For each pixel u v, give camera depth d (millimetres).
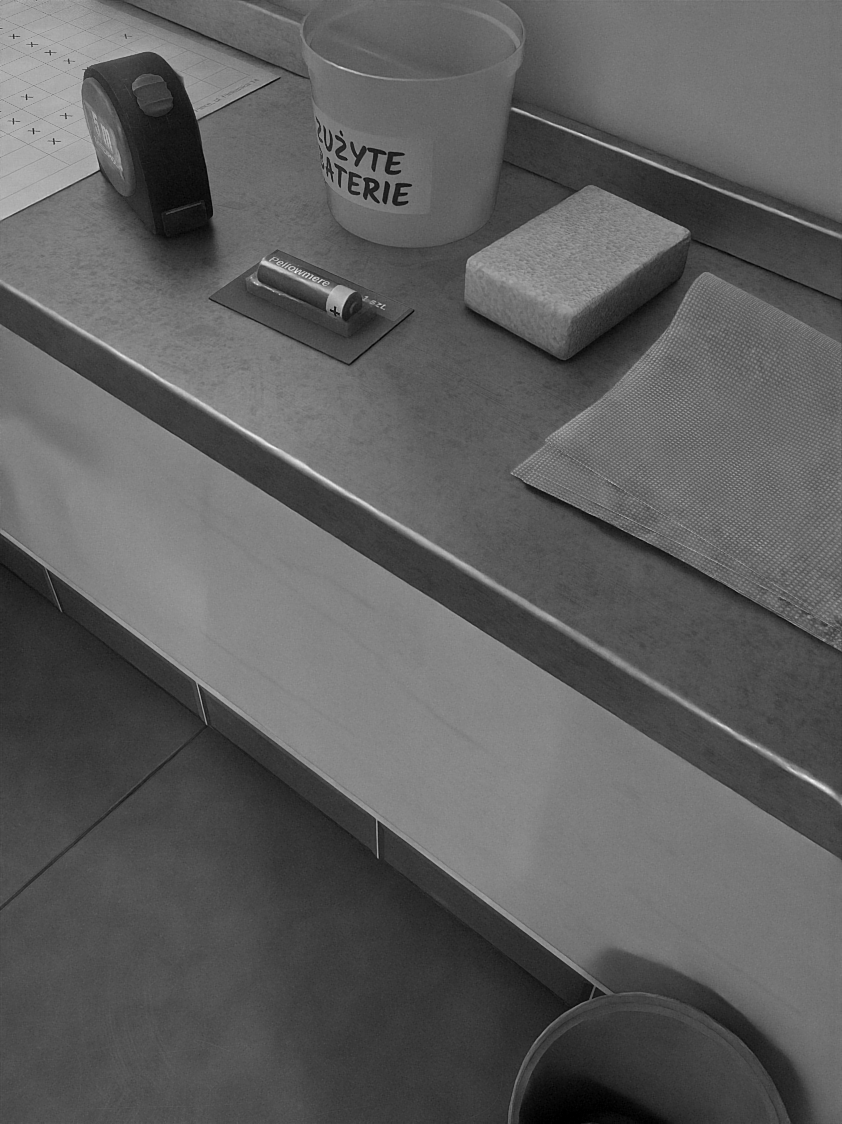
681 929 971
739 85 487
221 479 1032
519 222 543
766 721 353
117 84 492
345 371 466
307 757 1314
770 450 425
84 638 1560
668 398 444
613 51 517
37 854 1343
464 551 400
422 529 406
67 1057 1190
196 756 1436
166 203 517
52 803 1389
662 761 836
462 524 408
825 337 445
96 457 1192
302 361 470
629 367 470
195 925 1288
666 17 491
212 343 477
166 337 479
